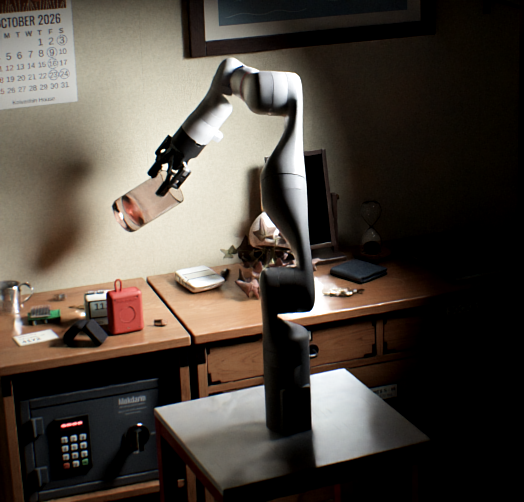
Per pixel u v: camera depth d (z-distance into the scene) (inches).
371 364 131.83
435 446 136.61
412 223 149.54
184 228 140.01
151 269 139.67
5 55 129.32
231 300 131.91
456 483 138.57
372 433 108.83
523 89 140.34
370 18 141.86
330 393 116.25
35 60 130.48
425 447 107.47
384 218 148.15
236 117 139.42
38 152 132.73
